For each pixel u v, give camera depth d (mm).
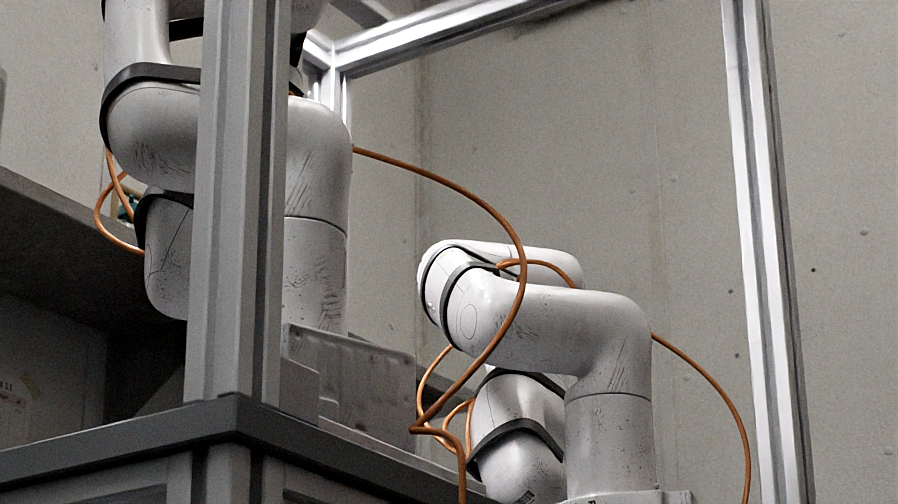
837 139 3253
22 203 2410
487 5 2092
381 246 3608
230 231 1039
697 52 3497
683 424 3238
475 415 1744
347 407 1148
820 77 3318
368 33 2186
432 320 1763
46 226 2480
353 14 2161
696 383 3251
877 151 3199
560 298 1608
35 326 2743
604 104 3585
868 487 2996
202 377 1013
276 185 1073
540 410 1720
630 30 3610
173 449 1014
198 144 1080
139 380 2815
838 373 3097
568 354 1602
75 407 2774
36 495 1071
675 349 1657
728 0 1900
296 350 1137
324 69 2204
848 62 3294
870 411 3040
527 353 1593
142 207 1393
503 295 1597
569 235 3526
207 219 1054
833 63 3312
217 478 994
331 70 2201
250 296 1026
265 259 1051
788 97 3343
